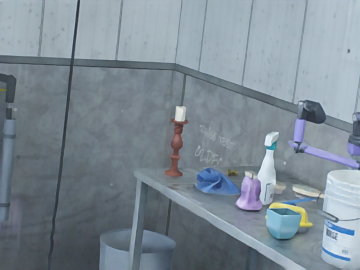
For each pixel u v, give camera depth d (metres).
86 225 4.815
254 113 4.225
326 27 3.779
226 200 3.461
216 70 4.513
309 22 3.877
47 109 4.565
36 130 4.559
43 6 4.440
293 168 3.964
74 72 4.594
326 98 3.775
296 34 3.955
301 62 3.922
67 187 4.712
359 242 2.804
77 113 4.651
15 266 4.662
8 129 4.352
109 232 4.221
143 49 4.759
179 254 4.811
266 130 4.141
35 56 4.475
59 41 4.519
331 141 3.745
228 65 4.419
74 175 4.717
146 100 4.832
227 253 4.411
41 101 4.540
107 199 4.844
